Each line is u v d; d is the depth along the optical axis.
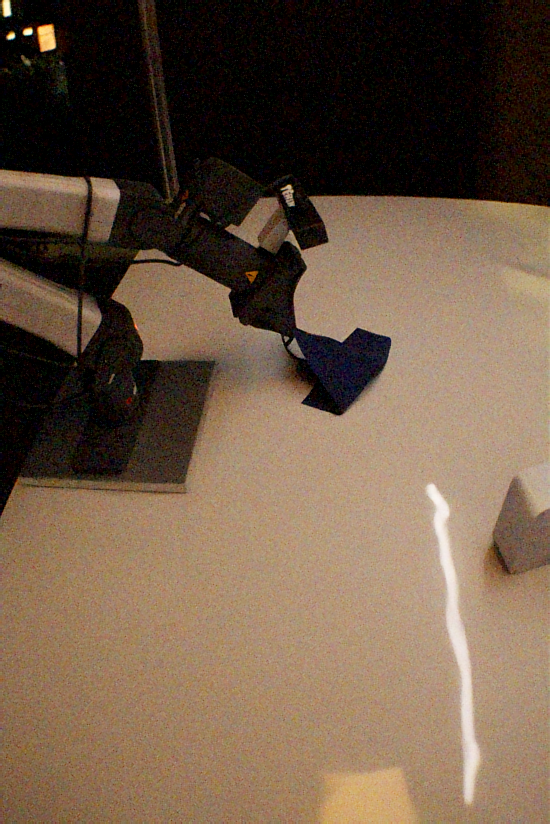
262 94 3.021
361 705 0.432
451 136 3.111
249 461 0.650
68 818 0.347
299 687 0.449
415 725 0.413
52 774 0.378
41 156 3.708
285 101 3.047
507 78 2.304
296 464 0.643
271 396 0.731
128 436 0.651
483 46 2.604
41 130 3.537
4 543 0.571
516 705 0.414
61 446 0.658
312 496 0.608
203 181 0.537
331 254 1.013
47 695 0.439
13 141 3.273
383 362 0.713
